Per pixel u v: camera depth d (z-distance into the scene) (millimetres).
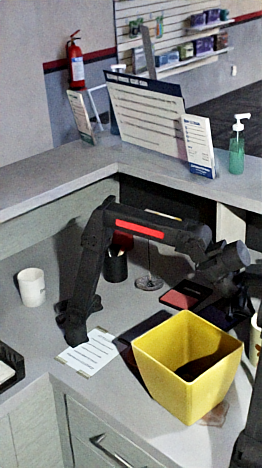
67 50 5014
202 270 1244
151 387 1289
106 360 1464
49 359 1481
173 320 1346
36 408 1478
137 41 5771
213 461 1175
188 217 2113
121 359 1465
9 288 1800
